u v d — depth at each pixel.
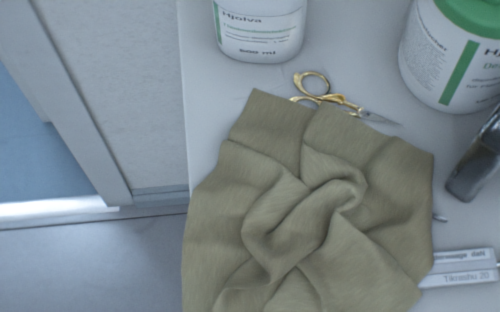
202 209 0.813
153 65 1.143
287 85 0.860
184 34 0.880
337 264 0.793
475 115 0.847
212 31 0.880
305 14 0.808
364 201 0.817
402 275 0.775
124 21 1.023
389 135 0.842
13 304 1.656
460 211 0.816
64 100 1.199
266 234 0.803
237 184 0.801
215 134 0.845
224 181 0.810
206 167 0.834
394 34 0.876
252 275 0.786
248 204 0.797
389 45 0.872
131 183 1.614
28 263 1.680
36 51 1.052
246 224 0.792
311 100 0.852
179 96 1.249
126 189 1.611
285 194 0.790
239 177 0.809
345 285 0.783
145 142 1.415
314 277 0.779
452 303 0.789
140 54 1.109
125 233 1.696
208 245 0.802
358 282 0.781
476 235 0.809
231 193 0.798
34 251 1.688
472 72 0.753
